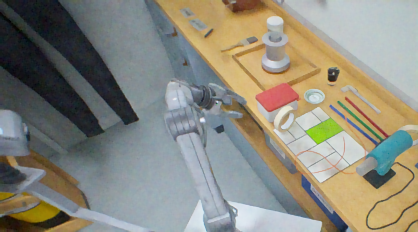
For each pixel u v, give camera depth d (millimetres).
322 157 1118
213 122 2246
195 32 1581
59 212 1788
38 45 1859
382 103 1308
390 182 1064
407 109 1225
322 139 1171
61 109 1788
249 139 1879
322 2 1350
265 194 2053
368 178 1048
